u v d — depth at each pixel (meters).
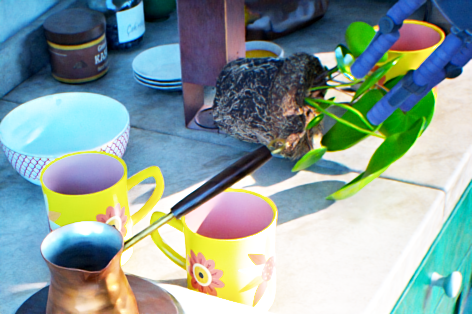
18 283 1.084
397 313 1.125
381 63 1.218
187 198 0.872
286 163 1.222
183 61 1.252
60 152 1.270
